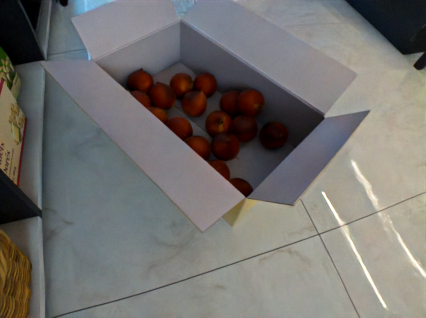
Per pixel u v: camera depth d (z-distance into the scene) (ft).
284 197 1.430
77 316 1.630
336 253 2.013
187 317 1.698
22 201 1.471
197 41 2.643
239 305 1.764
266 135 2.331
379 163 2.528
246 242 2.001
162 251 1.912
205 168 1.679
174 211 2.083
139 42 2.450
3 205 1.442
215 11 2.563
